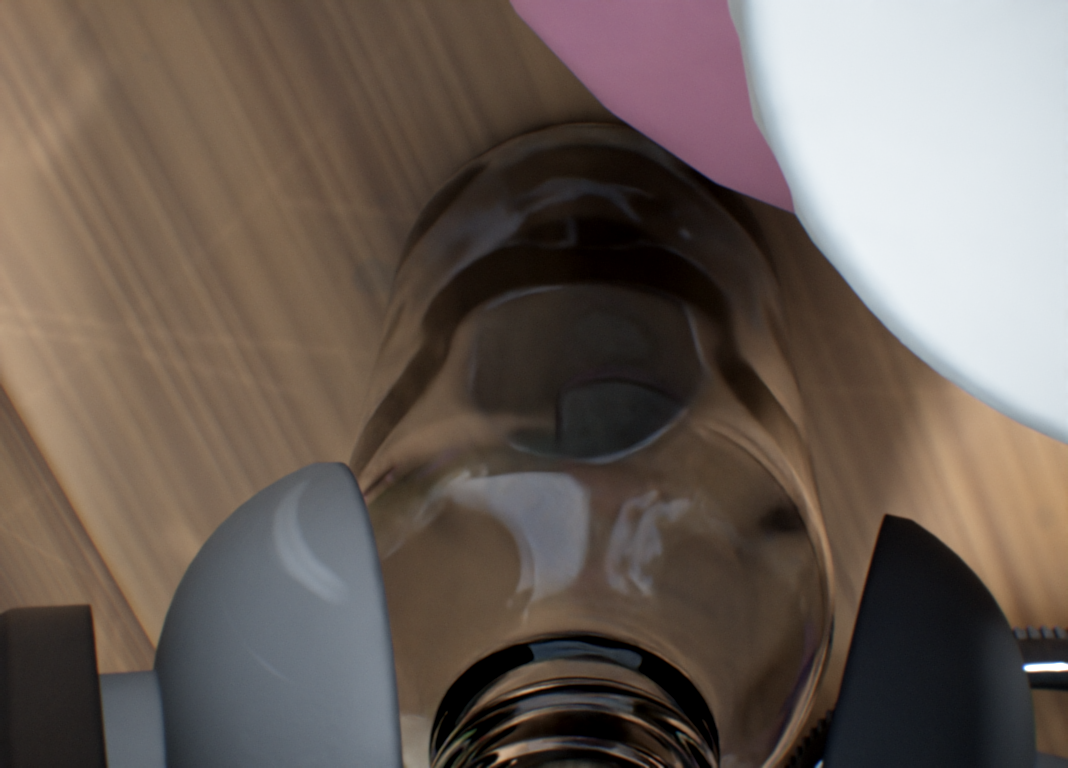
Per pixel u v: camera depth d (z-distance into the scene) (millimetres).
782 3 62
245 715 131
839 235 65
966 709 134
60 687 133
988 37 62
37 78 221
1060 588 242
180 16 218
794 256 227
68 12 218
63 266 230
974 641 137
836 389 233
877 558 138
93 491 241
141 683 142
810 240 226
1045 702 249
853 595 244
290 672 131
